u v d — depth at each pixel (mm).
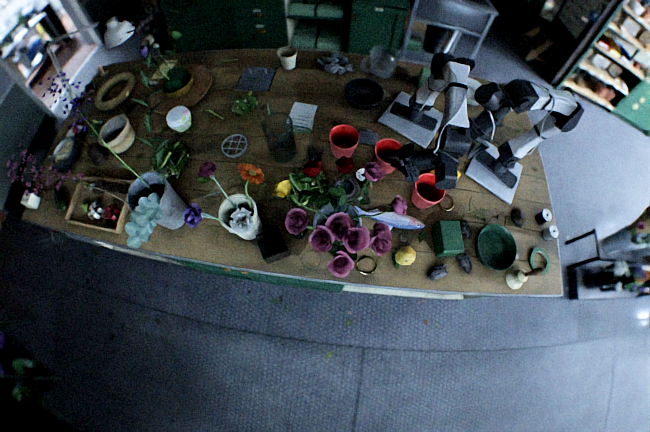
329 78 1147
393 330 1618
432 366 1527
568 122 606
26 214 903
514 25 3022
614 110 2436
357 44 2204
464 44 2666
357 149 1011
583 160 2137
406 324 1630
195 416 1383
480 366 1514
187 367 1498
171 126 982
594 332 1538
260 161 989
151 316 1602
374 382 1499
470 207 935
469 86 1159
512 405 1395
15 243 1733
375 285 840
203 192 943
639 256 1336
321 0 1996
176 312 1627
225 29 2115
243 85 1134
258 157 995
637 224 1087
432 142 1031
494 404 1410
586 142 2234
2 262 1649
